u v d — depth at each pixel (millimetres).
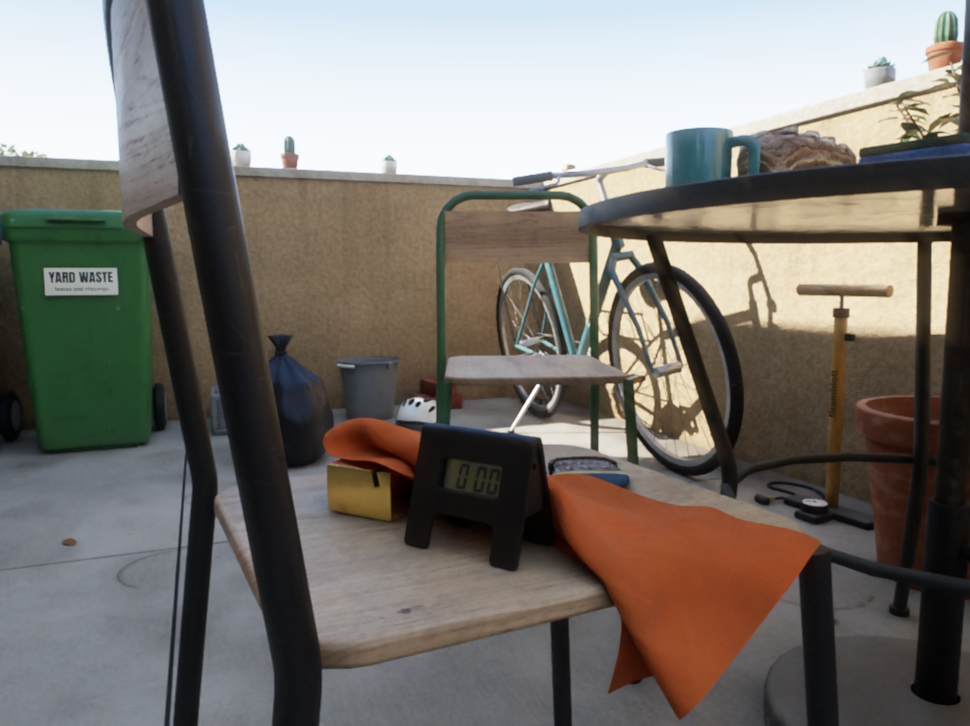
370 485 549
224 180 293
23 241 2514
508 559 455
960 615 958
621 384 2606
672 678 409
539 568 458
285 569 319
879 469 1527
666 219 1010
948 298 937
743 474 1128
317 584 435
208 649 1265
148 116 341
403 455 557
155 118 329
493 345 3885
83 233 2572
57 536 1823
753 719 1057
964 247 913
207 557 654
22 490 2223
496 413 3468
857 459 1240
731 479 1062
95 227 2579
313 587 431
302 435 2440
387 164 3613
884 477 1513
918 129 1470
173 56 280
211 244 293
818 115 2151
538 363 1554
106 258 2628
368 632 376
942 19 1843
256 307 307
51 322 2596
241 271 299
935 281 1848
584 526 461
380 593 422
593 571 435
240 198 3344
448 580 440
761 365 2444
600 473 638
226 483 2297
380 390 3276
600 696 1119
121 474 2405
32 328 2577
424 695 1124
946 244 1816
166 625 1353
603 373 1388
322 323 3542
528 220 1735
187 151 286
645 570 445
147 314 2731
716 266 2634
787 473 2357
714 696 1117
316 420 2475
